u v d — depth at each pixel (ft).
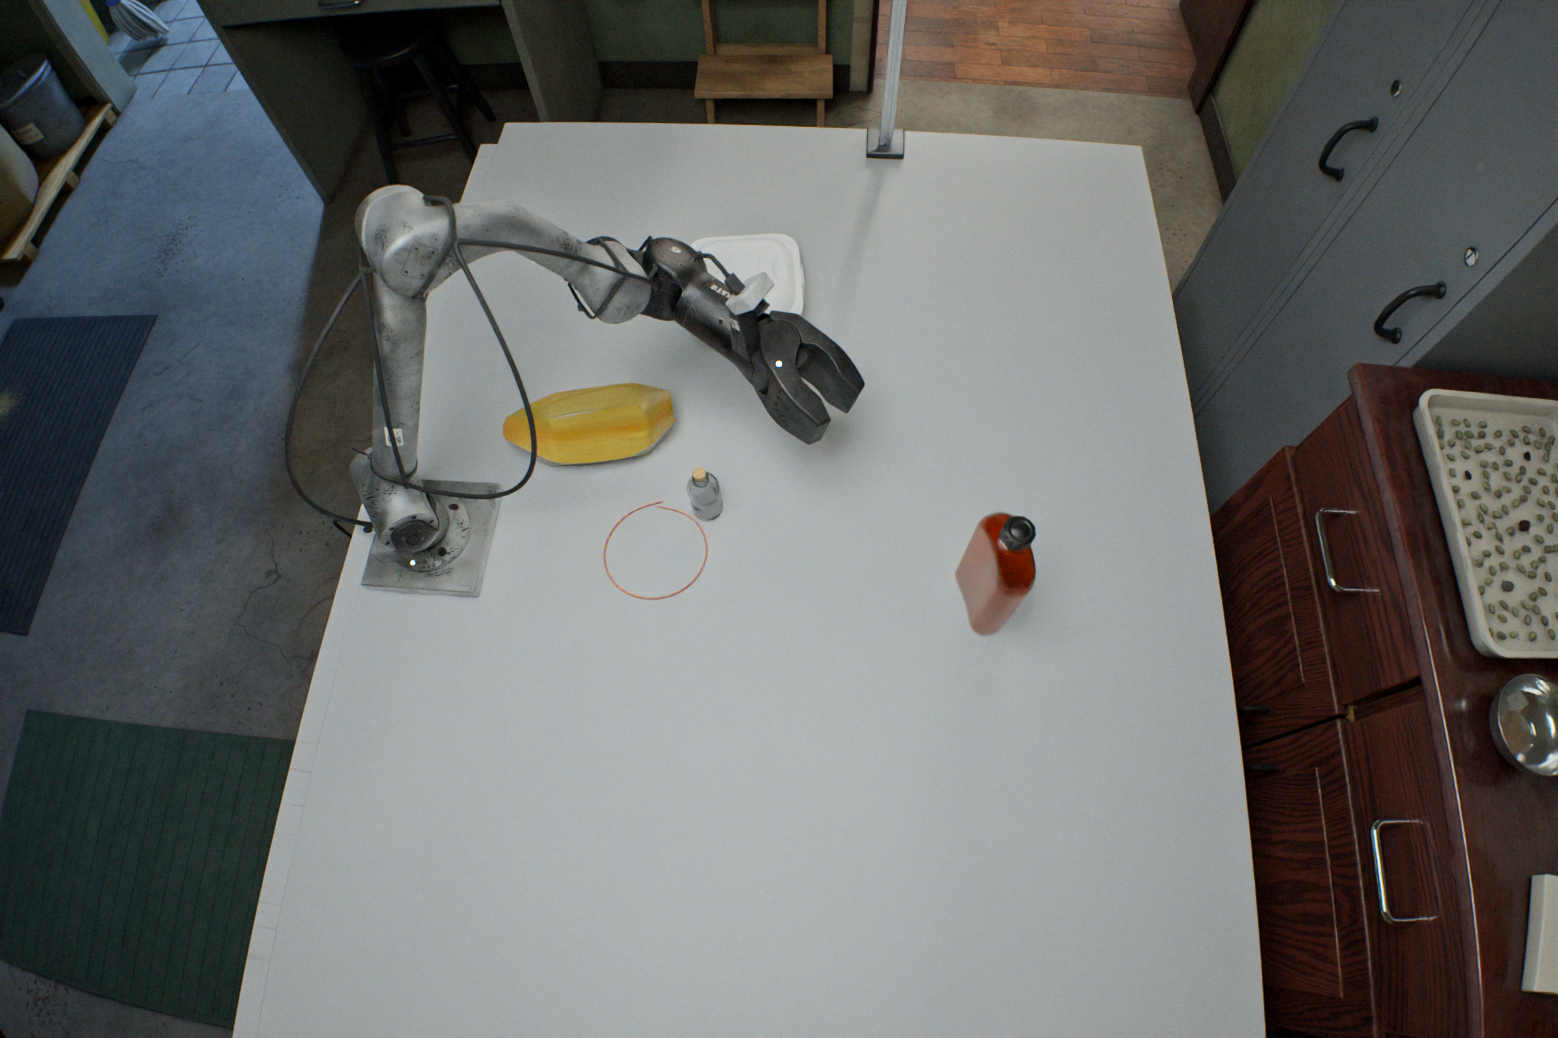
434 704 3.052
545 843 2.841
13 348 6.710
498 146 4.305
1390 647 2.728
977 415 3.552
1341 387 3.485
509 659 3.123
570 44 6.726
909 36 8.140
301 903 2.745
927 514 3.357
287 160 7.580
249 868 4.878
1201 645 3.108
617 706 3.043
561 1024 2.593
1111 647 3.112
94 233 7.290
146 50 8.582
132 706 5.333
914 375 3.644
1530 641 2.488
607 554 3.301
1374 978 2.609
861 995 2.627
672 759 2.960
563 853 2.826
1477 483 2.740
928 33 8.160
